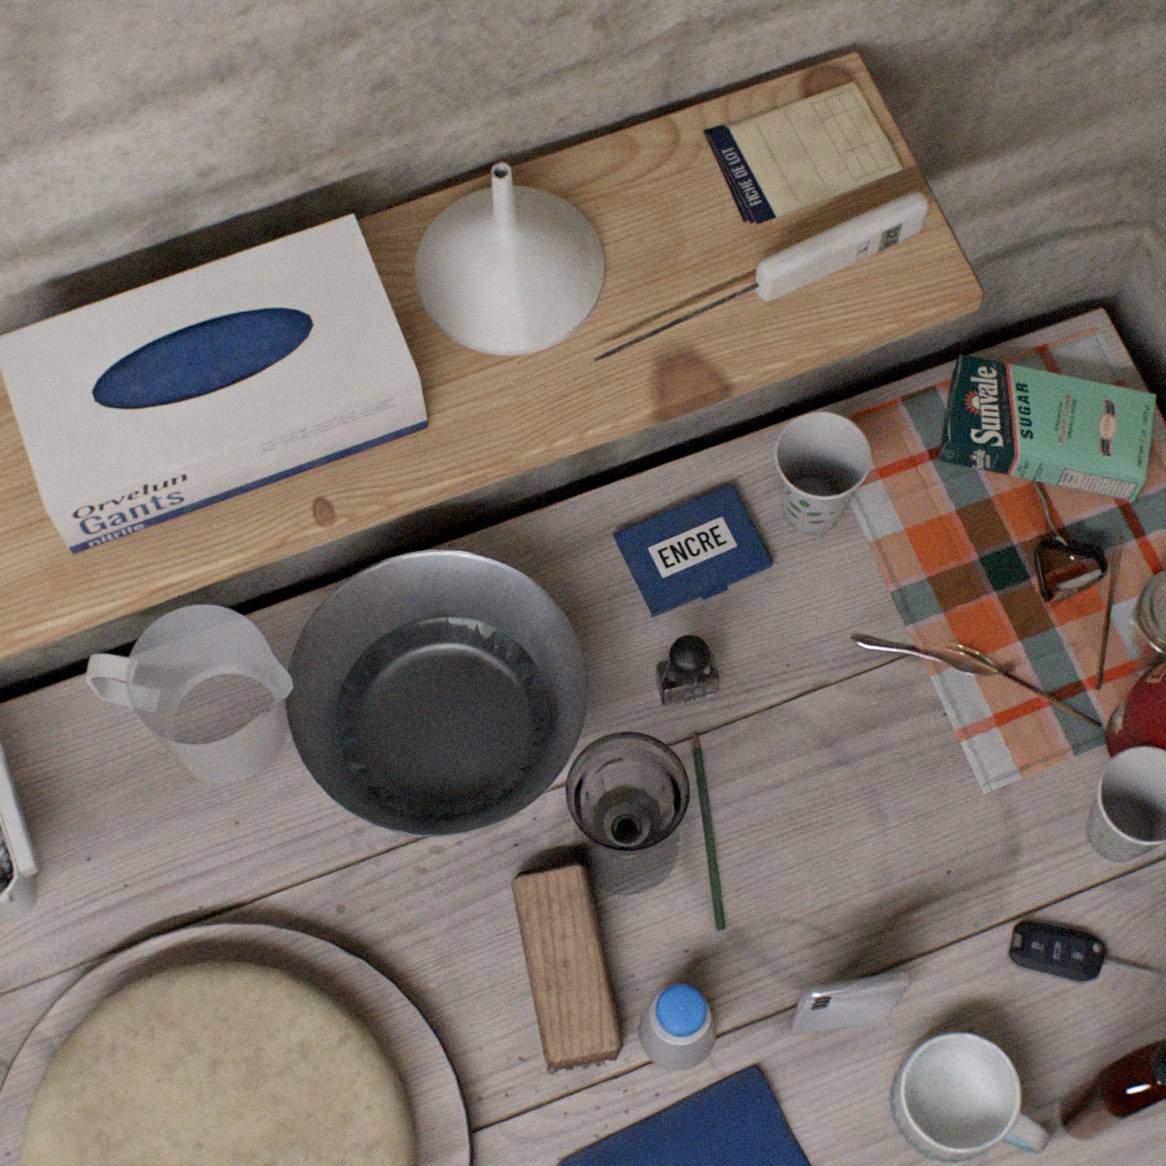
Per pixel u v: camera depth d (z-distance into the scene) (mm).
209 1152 1617
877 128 1428
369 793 1781
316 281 1317
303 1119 1624
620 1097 1733
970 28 1508
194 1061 1641
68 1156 1617
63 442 1282
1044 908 1783
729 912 1785
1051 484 1915
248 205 1375
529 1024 1755
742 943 1775
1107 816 1695
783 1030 1750
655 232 1406
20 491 1347
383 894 1794
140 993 1662
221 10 1187
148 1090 1634
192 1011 1655
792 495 1822
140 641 1738
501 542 1903
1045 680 1850
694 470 1925
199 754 1731
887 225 1368
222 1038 1647
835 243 1361
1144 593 1815
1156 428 1933
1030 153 1718
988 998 1756
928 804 1815
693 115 1437
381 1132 1620
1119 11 1560
